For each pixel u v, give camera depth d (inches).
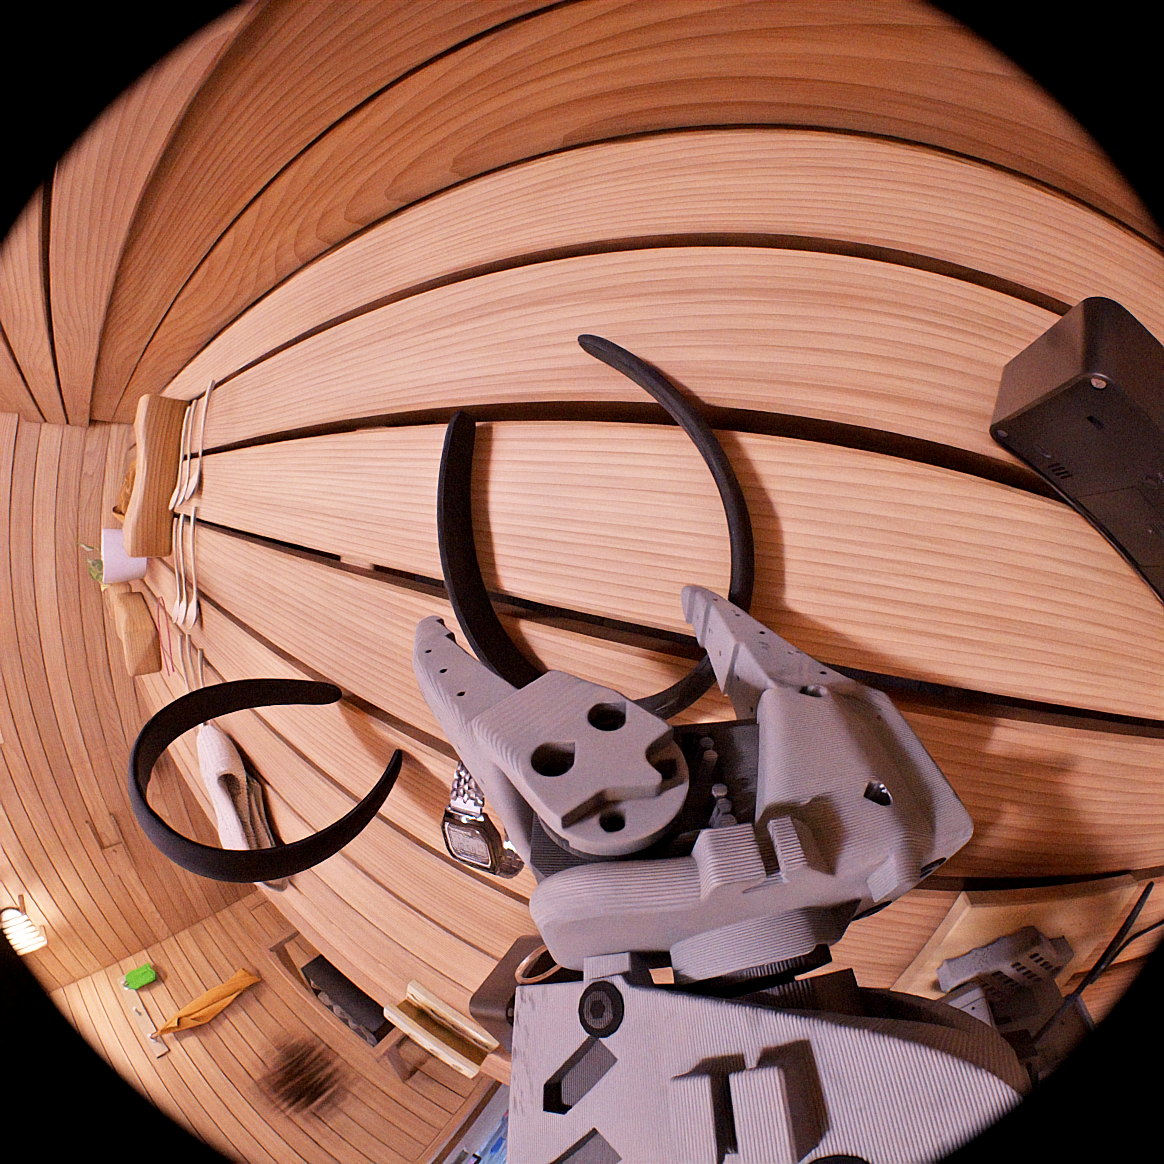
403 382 8.30
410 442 8.25
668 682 6.40
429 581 54.25
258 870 4.42
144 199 4.12
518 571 7.34
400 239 8.37
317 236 9.33
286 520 10.64
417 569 8.33
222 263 9.24
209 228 6.97
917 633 4.83
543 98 4.87
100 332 9.16
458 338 7.62
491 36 3.07
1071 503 3.39
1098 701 3.24
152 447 14.81
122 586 28.57
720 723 2.36
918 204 3.78
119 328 10.84
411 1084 29.83
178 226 6.13
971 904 3.78
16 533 18.97
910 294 4.28
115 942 22.84
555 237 6.59
